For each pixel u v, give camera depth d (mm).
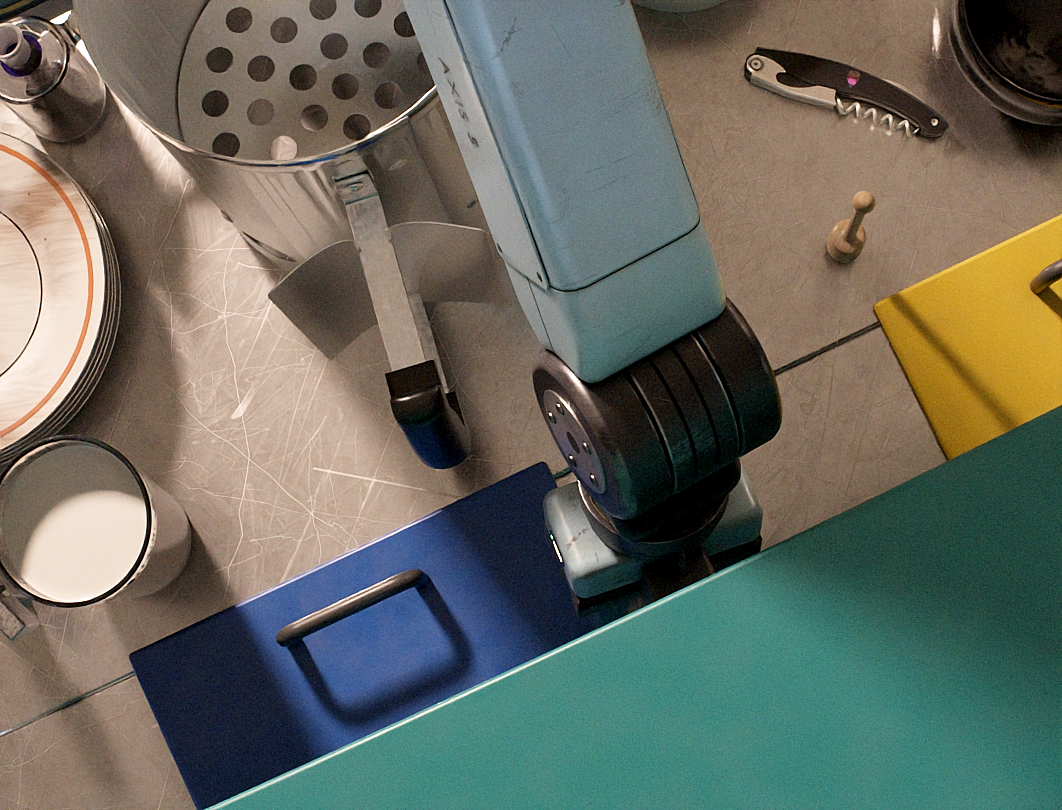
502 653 1133
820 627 832
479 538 1142
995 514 834
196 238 1181
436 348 1074
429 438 939
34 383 1122
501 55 739
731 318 833
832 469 1144
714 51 1180
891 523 836
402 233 939
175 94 1097
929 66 1173
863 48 1176
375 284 949
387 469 1157
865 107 1171
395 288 948
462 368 1163
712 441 834
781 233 1164
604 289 792
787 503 1143
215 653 1141
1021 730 821
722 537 949
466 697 835
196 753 1134
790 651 831
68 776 1143
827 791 822
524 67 744
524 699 834
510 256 819
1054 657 825
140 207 1185
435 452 961
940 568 832
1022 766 819
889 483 1142
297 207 962
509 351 1163
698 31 1182
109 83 884
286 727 1134
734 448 845
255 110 1189
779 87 1163
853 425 1147
